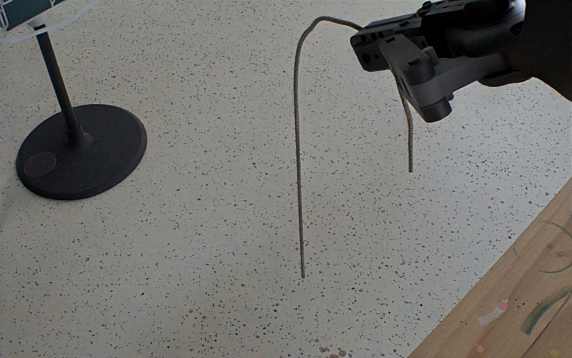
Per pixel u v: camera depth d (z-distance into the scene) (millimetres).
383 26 339
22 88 2217
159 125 2058
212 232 1769
